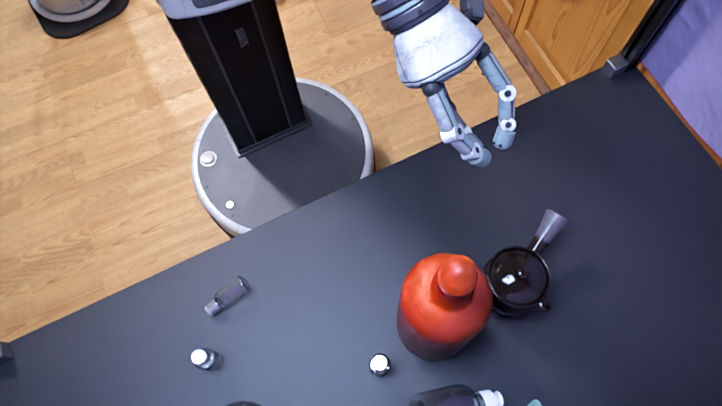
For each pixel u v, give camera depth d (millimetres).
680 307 820
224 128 1524
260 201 1447
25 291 1617
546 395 778
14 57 1933
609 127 935
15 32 1974
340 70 1883
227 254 866
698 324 810
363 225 879
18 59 1929
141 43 1944
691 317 814
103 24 1979
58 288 1618
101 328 826
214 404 783
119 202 1717
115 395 790
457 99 1831
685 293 828
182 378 797
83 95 1868
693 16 835
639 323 812
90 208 1712
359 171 1474
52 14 1924
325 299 836
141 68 1904
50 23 1955
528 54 1730
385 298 834
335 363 800
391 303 831
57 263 1647
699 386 778
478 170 911
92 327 827
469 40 425
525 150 923
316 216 886
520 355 799
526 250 774
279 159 1492
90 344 818
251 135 1449
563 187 896
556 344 804
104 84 1882
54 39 1958
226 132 1519
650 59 956
